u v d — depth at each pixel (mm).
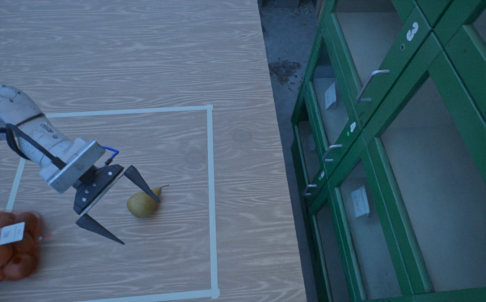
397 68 570
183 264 774
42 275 746
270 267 780
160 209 841
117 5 1257
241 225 830
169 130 968
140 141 944
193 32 1194
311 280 1434
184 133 965
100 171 550
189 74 1086
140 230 811
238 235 816
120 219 823
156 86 1053
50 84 1039
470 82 405
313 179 1160
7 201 833
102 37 1161
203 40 1174
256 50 1159
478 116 396
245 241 809
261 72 1105
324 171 1026
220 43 1170
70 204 837
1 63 1077
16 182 861
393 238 619
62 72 1067
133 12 1239
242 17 1251
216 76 1087
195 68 1101
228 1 1299
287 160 1742
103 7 1248
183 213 839
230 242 806
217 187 881
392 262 628
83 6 1246
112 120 977
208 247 797
